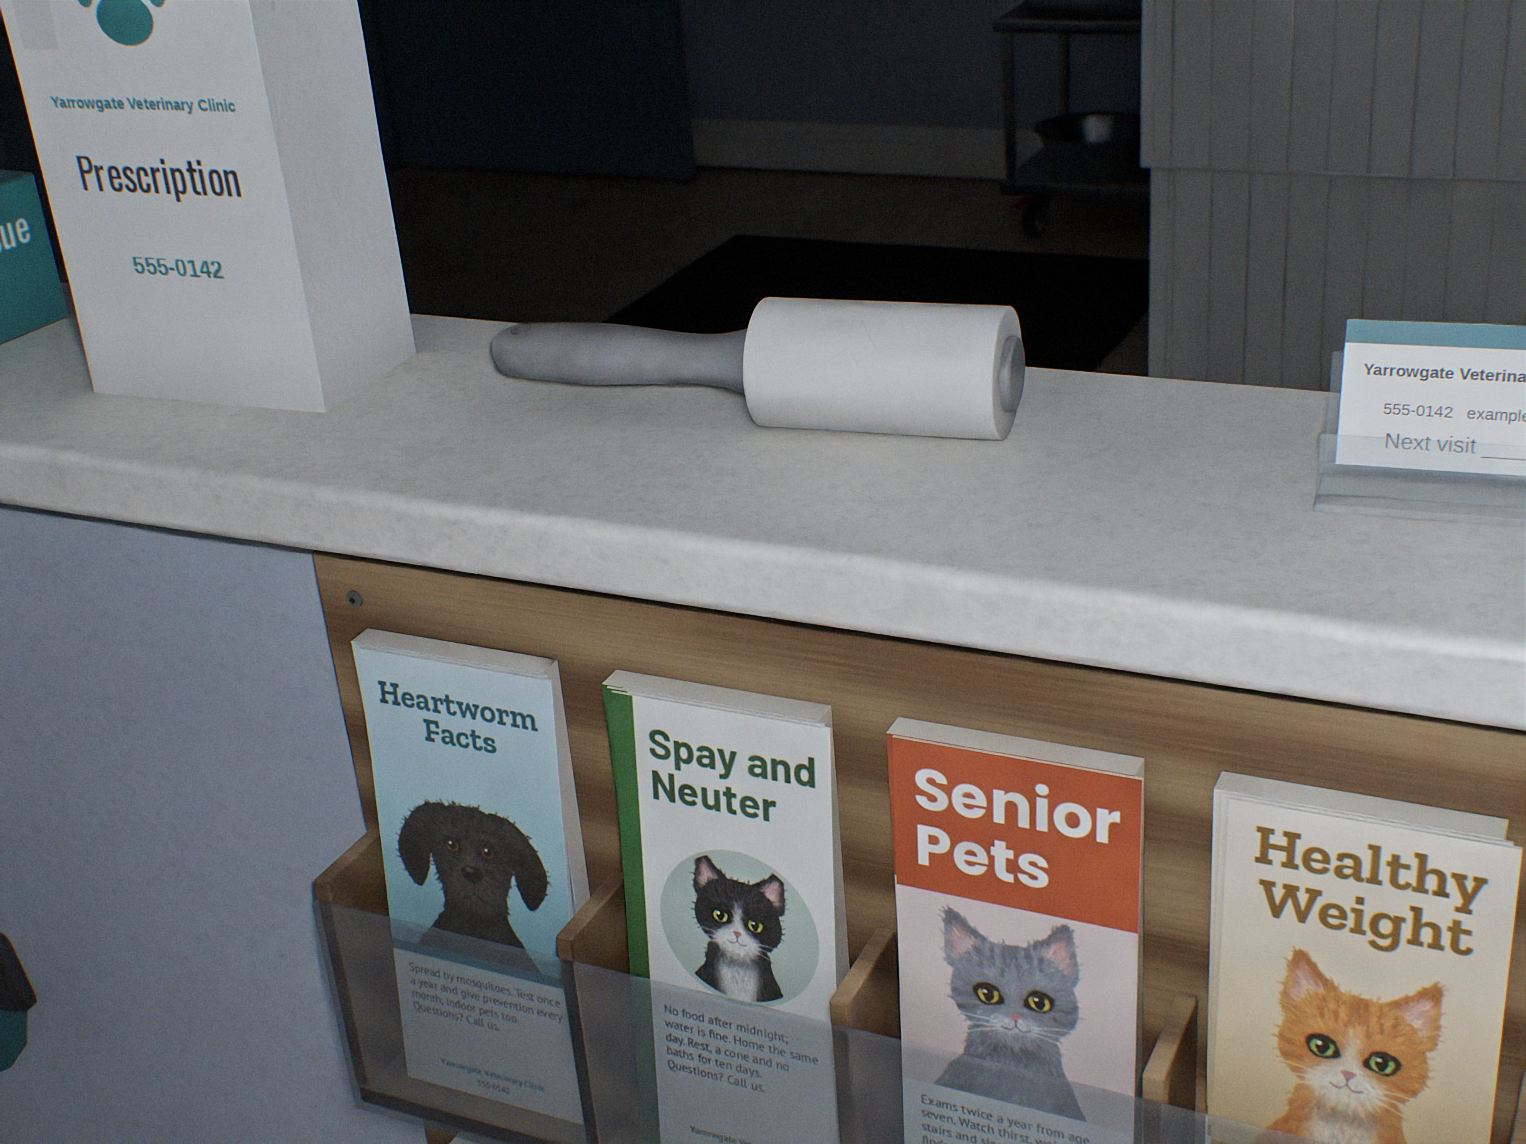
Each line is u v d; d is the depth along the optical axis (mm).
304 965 995
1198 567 660
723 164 5308
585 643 804
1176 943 742
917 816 746
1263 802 681
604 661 803
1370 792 679
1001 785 725
